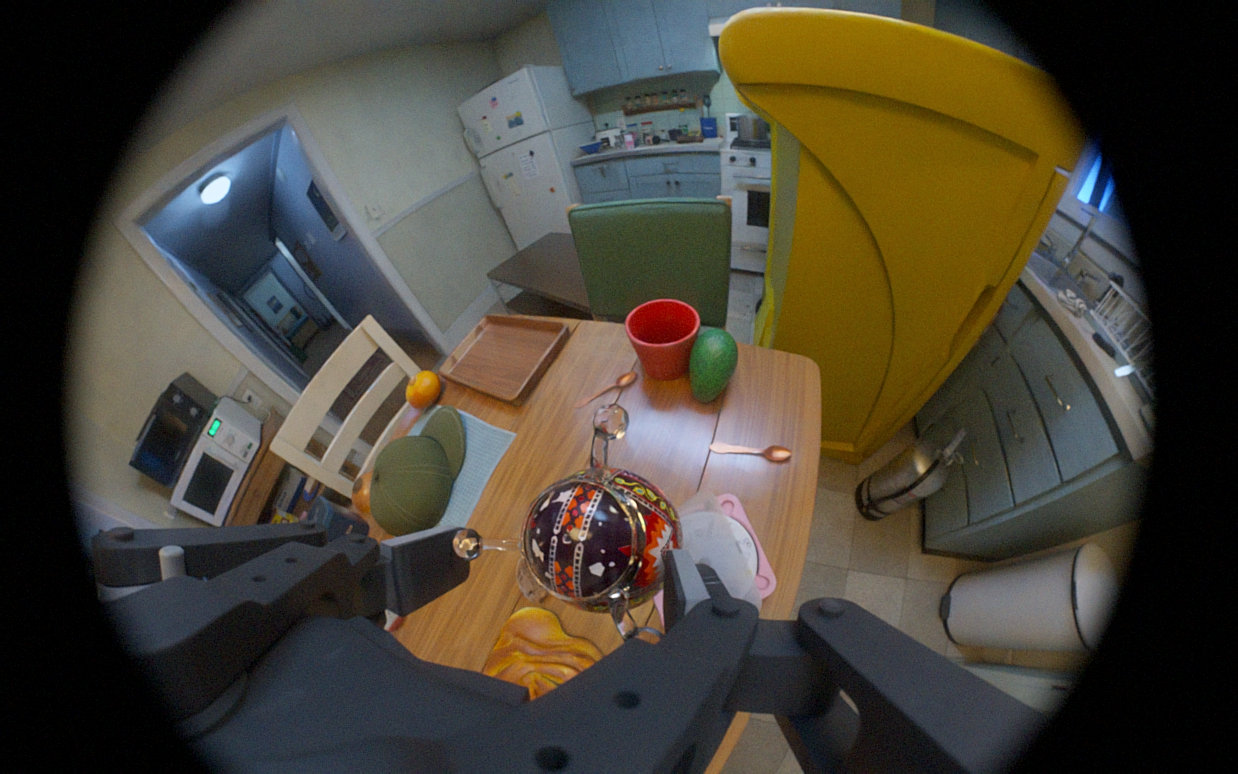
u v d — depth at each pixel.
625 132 1.683
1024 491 0.201
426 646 0.266
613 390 0.466
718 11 0.567
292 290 3.465
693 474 0.355
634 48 0.920
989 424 0.371
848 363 0.619
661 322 0.454
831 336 0.588
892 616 0.520
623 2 0.647
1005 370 0.316
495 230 2.079
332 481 0.477
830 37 0.116
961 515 0.412
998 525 0.268
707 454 0.366
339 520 0.340
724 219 0.521
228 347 0.590
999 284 0.200
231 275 1.708
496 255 2.182
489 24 0.824
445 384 0.587
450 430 0.464
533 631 0.241
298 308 5.075
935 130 0.131
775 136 0.661
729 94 1.147
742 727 0.156
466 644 0.267
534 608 0.276
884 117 0.173
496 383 0.531
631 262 0.692
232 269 1.607
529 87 1.039
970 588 0.351
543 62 1.255
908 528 0.674
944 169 0.164
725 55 0.213
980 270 0.224
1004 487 0.271
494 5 0.622
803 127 0.264
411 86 0.889
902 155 0.200
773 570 0.259
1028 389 0.232
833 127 0.237
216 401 0.561
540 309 1.740
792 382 0.395
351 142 0.805
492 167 1.625
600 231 0.653
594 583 0.071
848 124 0.219
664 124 1.526
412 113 1.016
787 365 0.415
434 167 1.369
